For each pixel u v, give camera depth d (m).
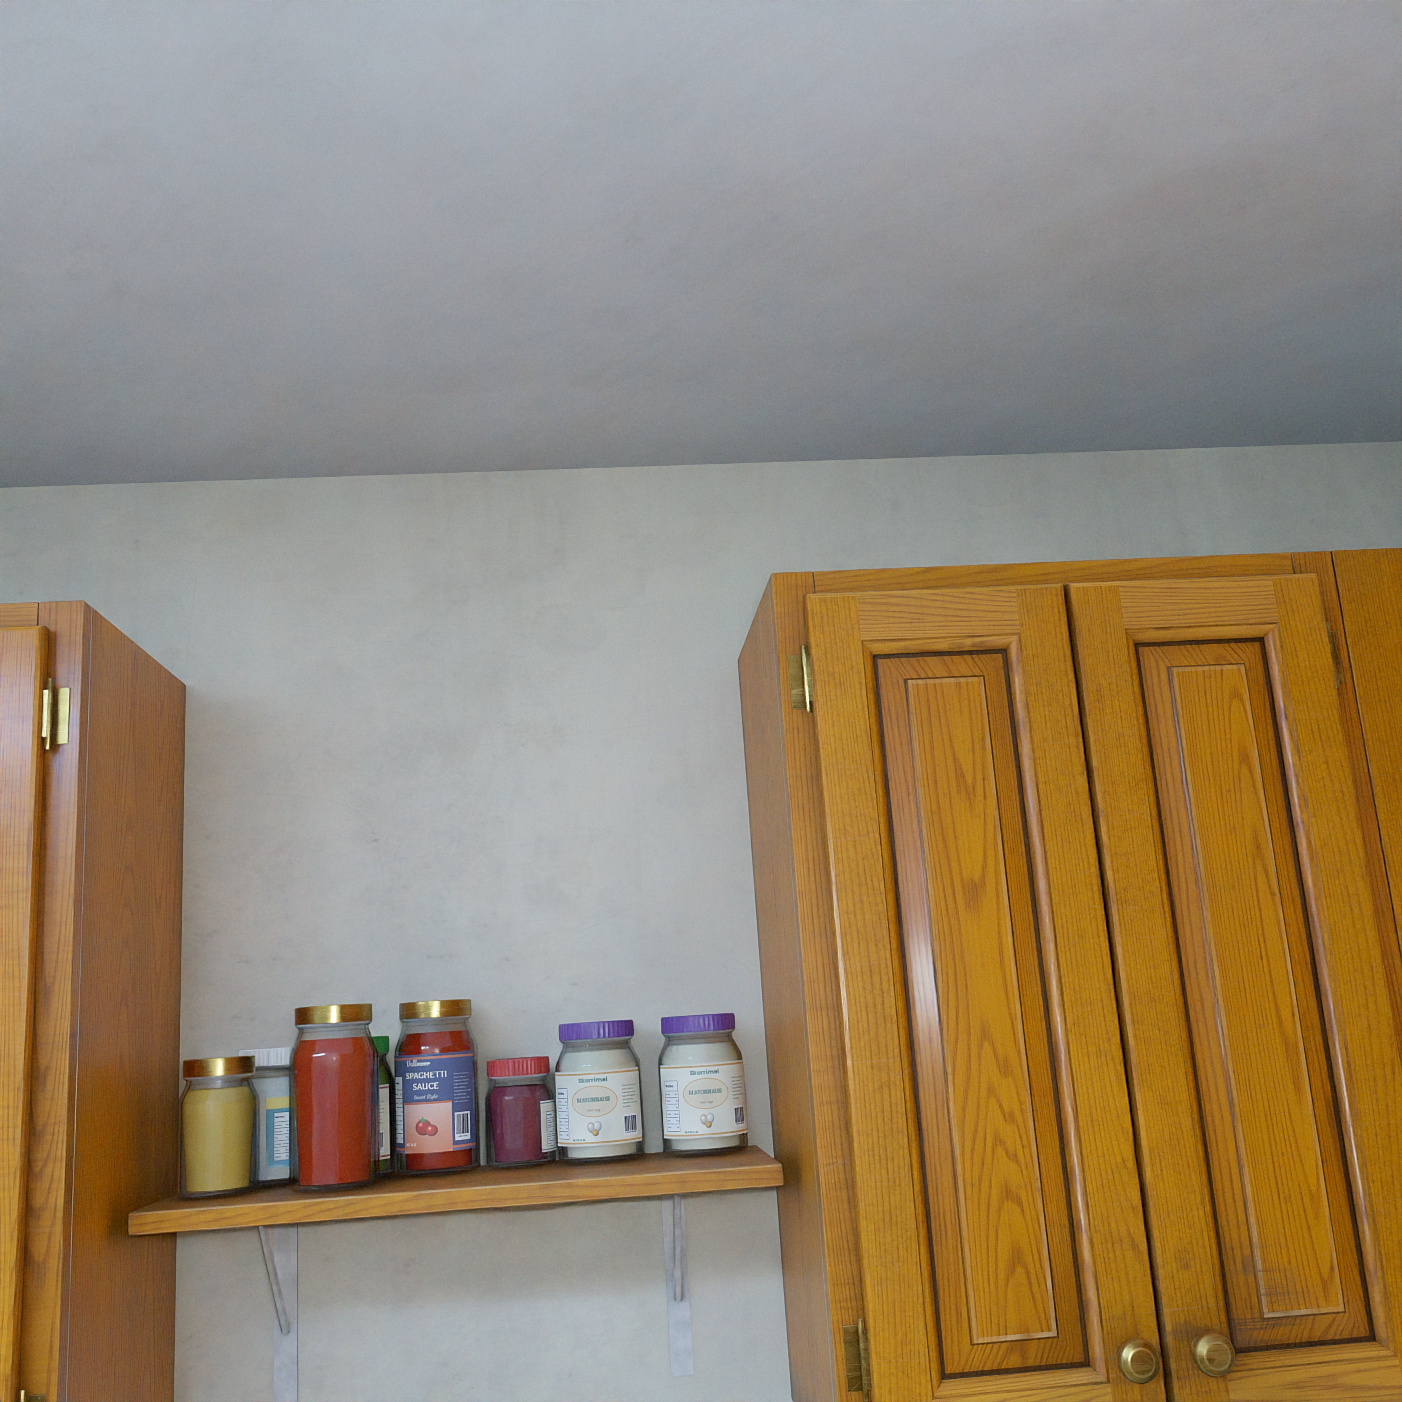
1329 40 0.941
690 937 1.469
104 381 1.302
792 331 1.293
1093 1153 1.131
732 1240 1.404
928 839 1.181
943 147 1.030
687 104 0.963
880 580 1.250
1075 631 1.233
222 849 1.455
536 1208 1.398
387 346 1.271
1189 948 1.184
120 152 0.974
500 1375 1.361
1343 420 1.585
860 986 1.148
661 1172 1.225
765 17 0.884
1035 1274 1.108
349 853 1.463
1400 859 1.226
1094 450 1.625
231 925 1.439
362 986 1.434
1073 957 1.166
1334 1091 1.168
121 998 1.241
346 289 1.170
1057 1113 1.148
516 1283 1.381
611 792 1.498
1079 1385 1.091
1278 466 1.641
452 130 0.974
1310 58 0.958
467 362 1.311
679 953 1.464
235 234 1.081
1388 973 1.202
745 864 1.490
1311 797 1.212
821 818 1.198
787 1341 1.384
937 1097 1.139
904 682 1.214
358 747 1.489
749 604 1.556
